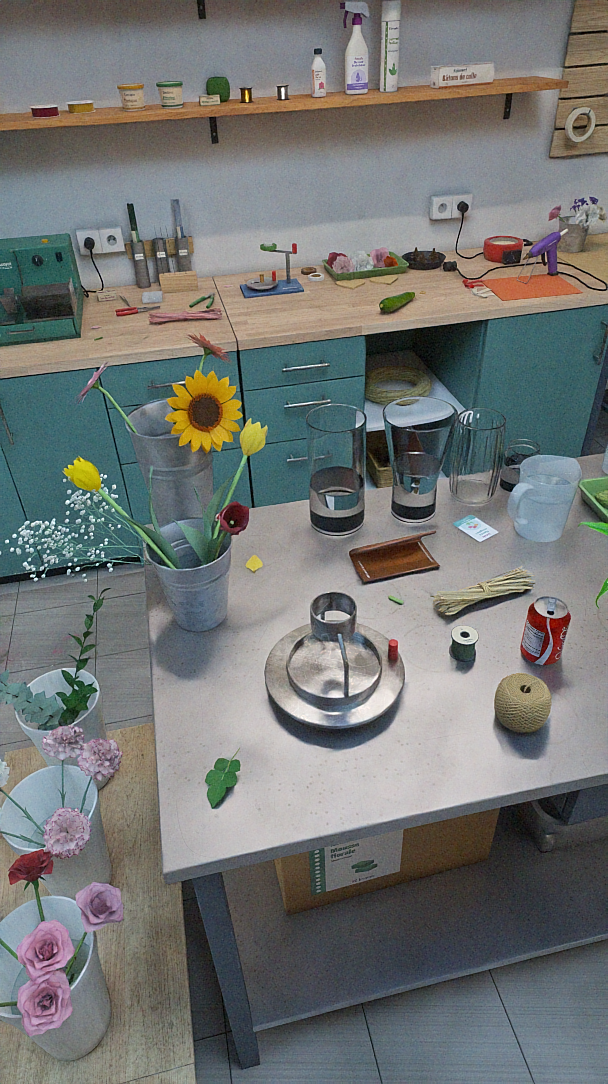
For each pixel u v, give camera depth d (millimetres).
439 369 2956
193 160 2613
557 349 2600
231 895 1565
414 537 1347
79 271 2756
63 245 2473
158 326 2441
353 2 2324
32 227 2632
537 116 2781
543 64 2678
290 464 2649
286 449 2606
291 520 1526
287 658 1134
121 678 2350
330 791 998
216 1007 1572
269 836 948
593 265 2769
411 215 2900
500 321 2482
